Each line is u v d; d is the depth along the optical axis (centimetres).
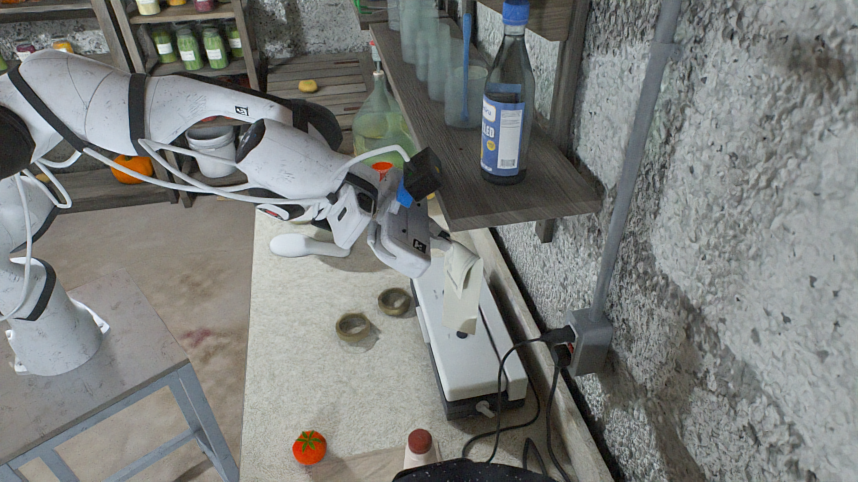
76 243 284.1
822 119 42.4
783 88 45.5
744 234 52.2
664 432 71.1
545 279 106.3
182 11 258.2
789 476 50.1
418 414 102.5
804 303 46.4
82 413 107.5
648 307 70.1
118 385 112.7
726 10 50.4
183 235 288.9
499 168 74.8
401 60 115.9
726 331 56.8
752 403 54.1
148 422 200.4
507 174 75.2
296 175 69.9
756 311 52.2
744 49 49.0
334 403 104.5
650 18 61.8
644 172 67.7
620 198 67.6
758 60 47.6
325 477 92.8
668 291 66.0
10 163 74.1
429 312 110.8
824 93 41.9
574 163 87.0
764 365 52.1
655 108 63.5
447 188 76.5
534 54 96.7
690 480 66.5
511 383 97.5
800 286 46.5
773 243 48.8
